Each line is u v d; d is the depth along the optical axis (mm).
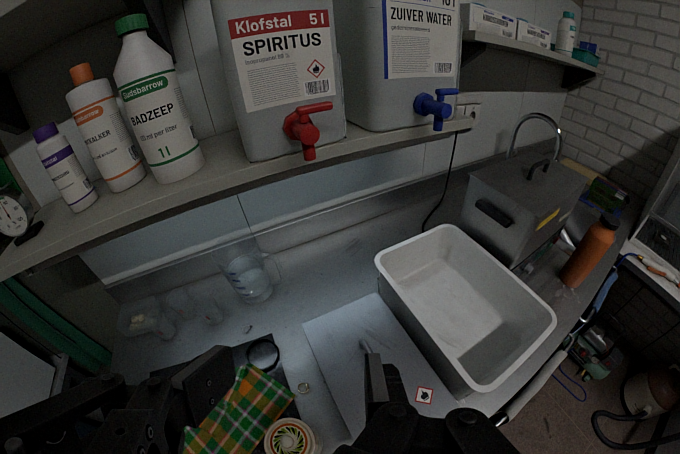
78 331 522
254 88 255
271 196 623
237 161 330
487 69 672
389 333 404
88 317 537
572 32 498
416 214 803
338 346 393
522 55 695
